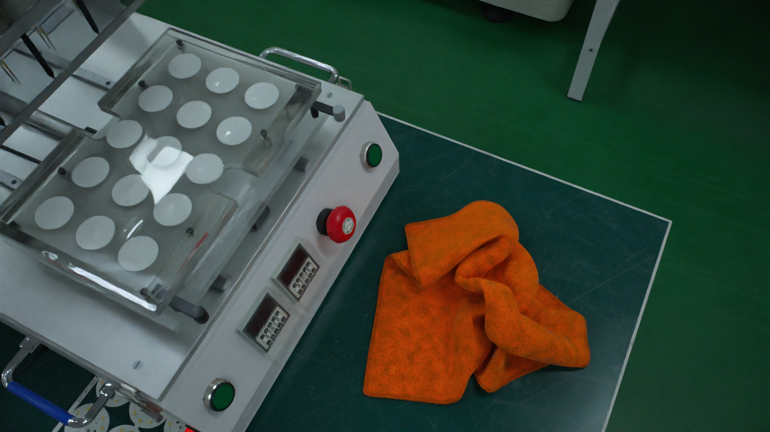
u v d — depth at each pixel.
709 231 1.591
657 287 1.518
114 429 0.652
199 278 0.566
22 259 0.603
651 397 1.386
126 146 0.588
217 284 0.573
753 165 1.689
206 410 0.574
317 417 0.652
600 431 0.635
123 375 0.541
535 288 0.653
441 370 0.668
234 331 0.588
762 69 1.861
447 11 2.031
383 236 0.759
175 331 0.560
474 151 0.819
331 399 0.661
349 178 0.694
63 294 0.582
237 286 0.587
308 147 0.660
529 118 1.796
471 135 1.772
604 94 1.832
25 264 0.600
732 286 1.513
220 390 0.571
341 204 0.689
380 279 0.721
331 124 0.675
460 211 0.761
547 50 1.929
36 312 0.574
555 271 0.728
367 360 0.681
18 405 0.669
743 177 1.670
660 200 1.642
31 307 0.577
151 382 0.537
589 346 0.681
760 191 1.646
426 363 0.673
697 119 1.774
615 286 0.716
